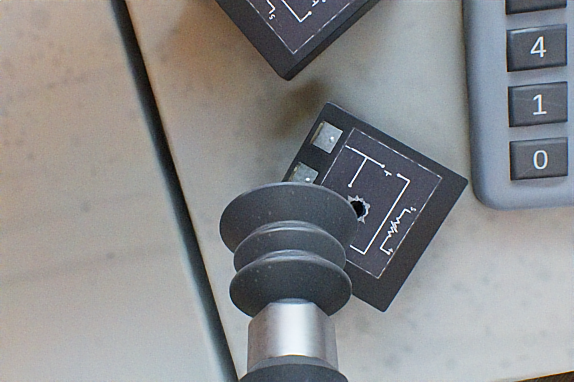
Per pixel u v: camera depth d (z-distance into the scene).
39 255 0.205
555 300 0.181
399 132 0.180
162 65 0.188
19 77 0.196
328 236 0.084
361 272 0.169
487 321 0.185
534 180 0.164
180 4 0.184
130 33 0.201
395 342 0.190
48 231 0.203
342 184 0.166
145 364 0.205
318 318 0.077
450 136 0.178
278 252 0.082
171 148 0.192
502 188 0.166
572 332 0.181
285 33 0.162
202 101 0.188
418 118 0.179
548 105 0.157
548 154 0.160
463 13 0.170
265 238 0.083
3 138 0.200
